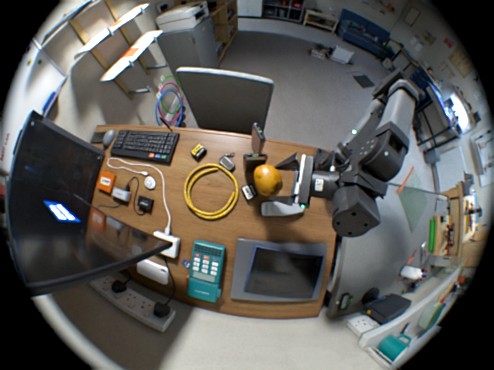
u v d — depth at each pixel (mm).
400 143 140
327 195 229
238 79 438
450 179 829
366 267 359
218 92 512
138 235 260
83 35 233
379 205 428
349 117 1465
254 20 2358
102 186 448
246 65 1706
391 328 124
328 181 225
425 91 1109
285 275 362
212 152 510
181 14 633
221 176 484
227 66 1700
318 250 389
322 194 233
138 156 489
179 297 354
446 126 756
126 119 825
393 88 171
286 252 384
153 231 423
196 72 446
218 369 121
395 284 313
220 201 459
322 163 375
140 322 192
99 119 590
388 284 320
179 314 287
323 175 236
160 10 633
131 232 259
